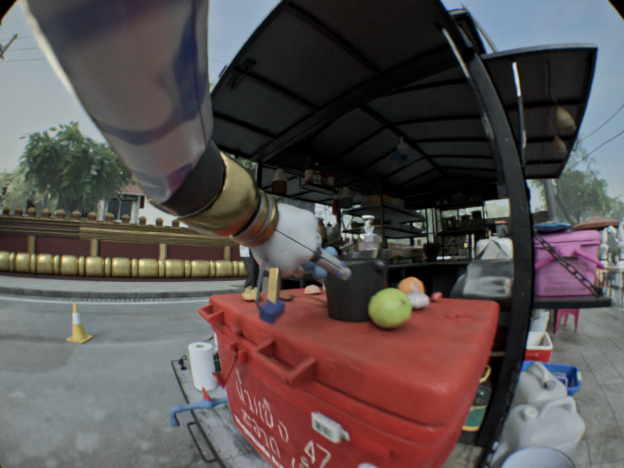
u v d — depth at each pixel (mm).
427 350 242
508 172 491
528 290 441
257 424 472
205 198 165
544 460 224
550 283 452
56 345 1227
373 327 364
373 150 2223
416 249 2724
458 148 1888
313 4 453
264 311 224
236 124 1162
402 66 674
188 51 52
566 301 364
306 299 659
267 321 227
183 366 1092
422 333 309
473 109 1152
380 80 775
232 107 1033
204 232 187
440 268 2688
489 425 432
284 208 249
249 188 194
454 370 181
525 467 268
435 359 213
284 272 256
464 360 198
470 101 1078
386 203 1968
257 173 1663
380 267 393
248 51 664
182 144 95
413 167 2638
